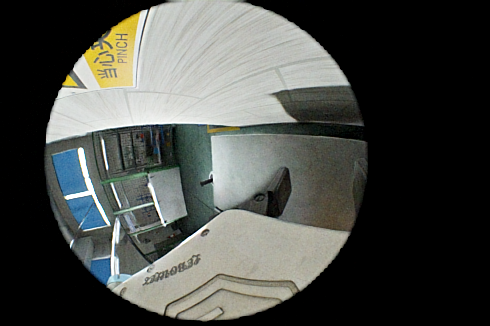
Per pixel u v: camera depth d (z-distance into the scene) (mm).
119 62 59
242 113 425
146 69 95
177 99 236
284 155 160
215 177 350
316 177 111
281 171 74
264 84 153
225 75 138
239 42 62
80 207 2254
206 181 669
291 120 468
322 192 100
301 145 129
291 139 143
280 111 328
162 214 2558
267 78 129
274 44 52
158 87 156
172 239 3803
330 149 86
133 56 60
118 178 1765
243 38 55
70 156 1970
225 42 64
